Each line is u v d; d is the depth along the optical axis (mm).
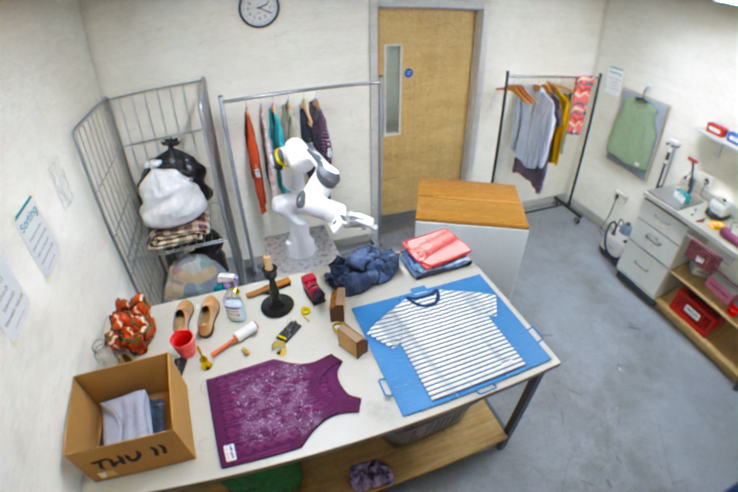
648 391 2282
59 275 1399
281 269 2171
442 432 1985
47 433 1024
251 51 2451
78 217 1693
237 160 2873
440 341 1647
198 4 2149
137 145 2524
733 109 2246
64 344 1316
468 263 2061
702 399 2164
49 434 1033
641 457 1915
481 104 3299
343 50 2660
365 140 3146
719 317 2381
